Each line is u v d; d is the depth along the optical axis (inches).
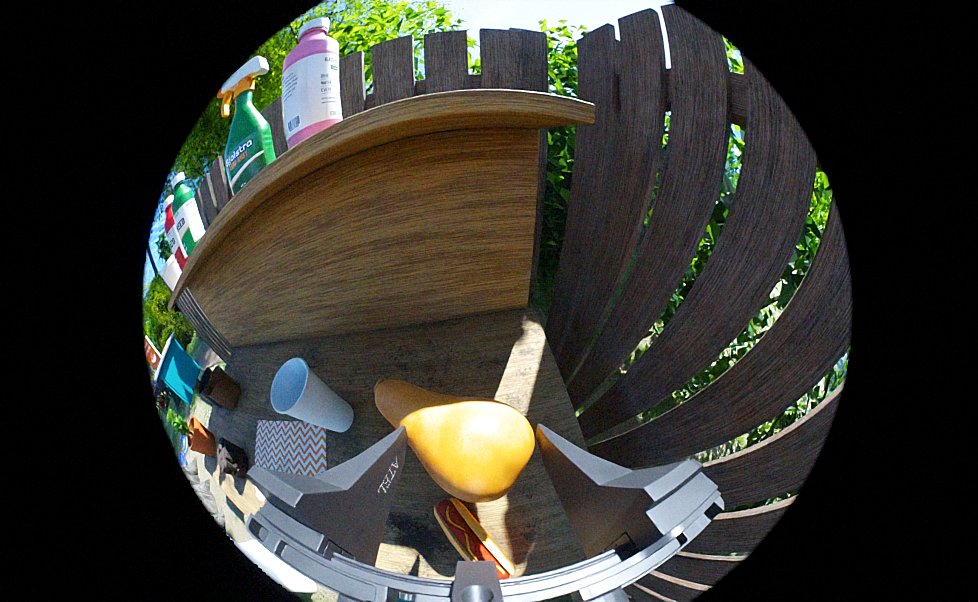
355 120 3.00
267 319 11.82
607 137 9.71
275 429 7.70
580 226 17.19
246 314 10.38
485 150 8.32
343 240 9.91
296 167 3.22
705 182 4.65
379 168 7.72
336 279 11.62
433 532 5.67
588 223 15.78
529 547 5.10
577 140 14.13
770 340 2.68
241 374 10.11
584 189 14.88
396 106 3.11
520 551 4.94
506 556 4.73
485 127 7.33
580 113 3.90
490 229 11.74
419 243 11.46
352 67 4.84
